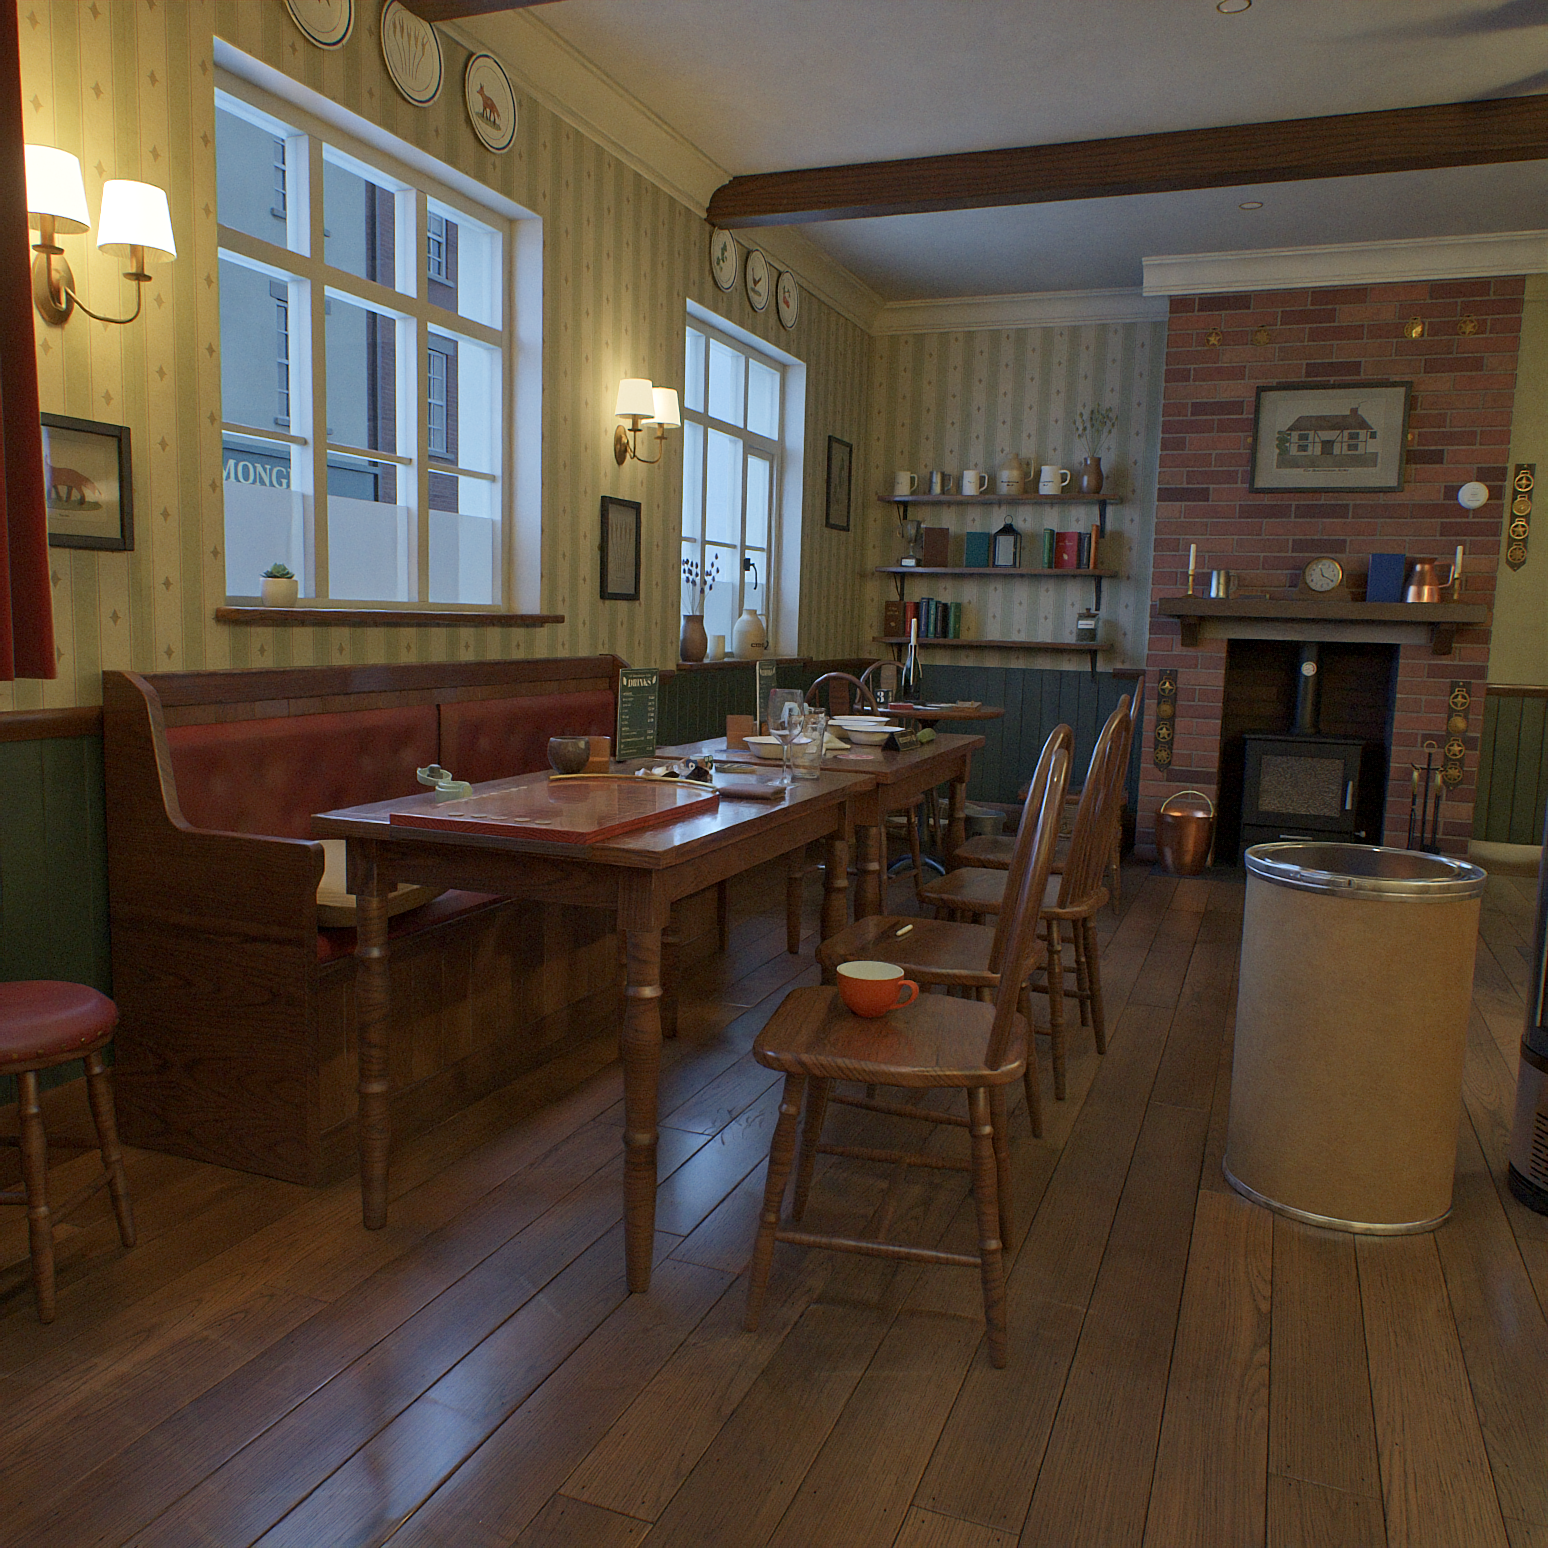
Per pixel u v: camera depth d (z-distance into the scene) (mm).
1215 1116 2943
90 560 2507
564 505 4115
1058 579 6629
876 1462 1701
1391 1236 2381
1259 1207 2485
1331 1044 2375
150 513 2630
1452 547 5527
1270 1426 1802
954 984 2443
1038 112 4146
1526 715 5931
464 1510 1589
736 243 5190
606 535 4339
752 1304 1996
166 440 2654
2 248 2123
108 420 2522
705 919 4183
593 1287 2121
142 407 2593
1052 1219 2410
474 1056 2986
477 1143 2678
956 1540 1561
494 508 3993
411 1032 2770
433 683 3406
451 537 3816
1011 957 1883
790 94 4059
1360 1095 2364
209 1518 1562
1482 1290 2194
